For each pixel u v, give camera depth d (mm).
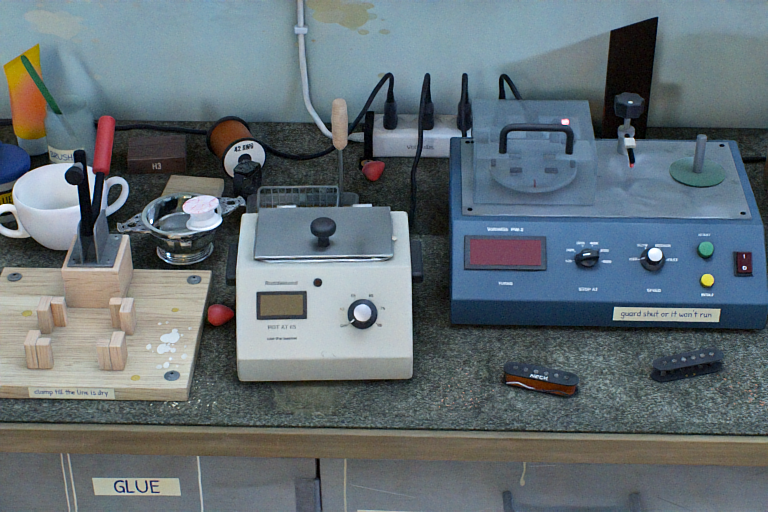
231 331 1582
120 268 1568
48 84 1936
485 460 1466
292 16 1871
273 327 1489
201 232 1653
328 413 1473
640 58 1830
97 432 1461
